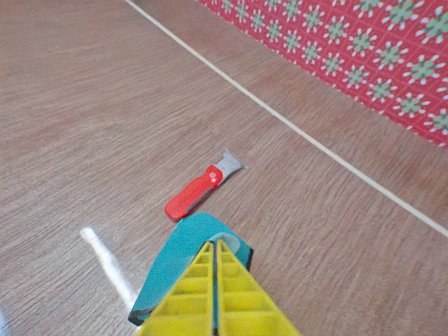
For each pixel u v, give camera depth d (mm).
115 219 355
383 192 453
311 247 369
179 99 537
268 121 533
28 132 428
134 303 285
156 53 633
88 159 411
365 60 565
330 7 564
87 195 372
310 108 581
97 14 701
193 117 508
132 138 451
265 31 715
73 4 710
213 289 313
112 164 411
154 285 295
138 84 548
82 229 341
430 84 508
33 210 350
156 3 801
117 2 762
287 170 454
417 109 544
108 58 589
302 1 601
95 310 290
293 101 590
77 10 695
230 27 781
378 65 552
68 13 678
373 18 519
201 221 359
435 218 433
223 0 774
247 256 342
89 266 315
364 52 558
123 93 523
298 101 592
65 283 303
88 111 477
